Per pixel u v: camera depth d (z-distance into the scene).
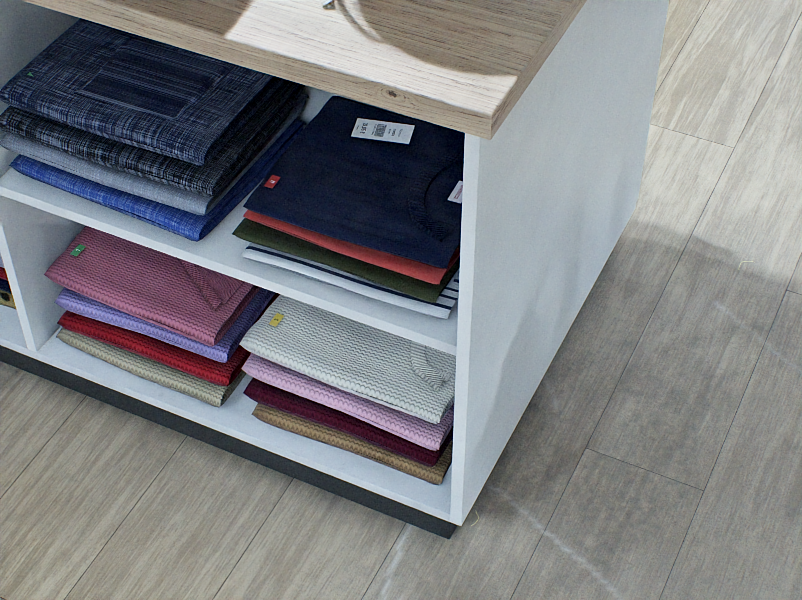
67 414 2.241
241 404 2.114
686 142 2.709
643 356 2.323
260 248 1.830
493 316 1.771
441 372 1.919
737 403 2.251
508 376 1.954
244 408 2.109
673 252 2.496
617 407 2.246
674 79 2.849
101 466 2.168
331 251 1.787
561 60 1.683
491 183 1.574
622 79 2.024
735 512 2.103
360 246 1.755
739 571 2.030
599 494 2.127
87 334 2.131
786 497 2.121
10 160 1.968
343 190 1.786
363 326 1.980
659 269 2.466
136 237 1.881
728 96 2.810
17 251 2.054
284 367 1.990
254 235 1.811
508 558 2.047
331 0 1.554
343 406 1.956
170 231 1.865
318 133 1.865
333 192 1.785
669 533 2.077
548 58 1.628
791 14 3.008
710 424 2.221
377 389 1.908
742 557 2.047
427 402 1.887
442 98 1.445
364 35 1.523
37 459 2.178
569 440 2.200
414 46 1.508
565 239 2.012
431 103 1.452
